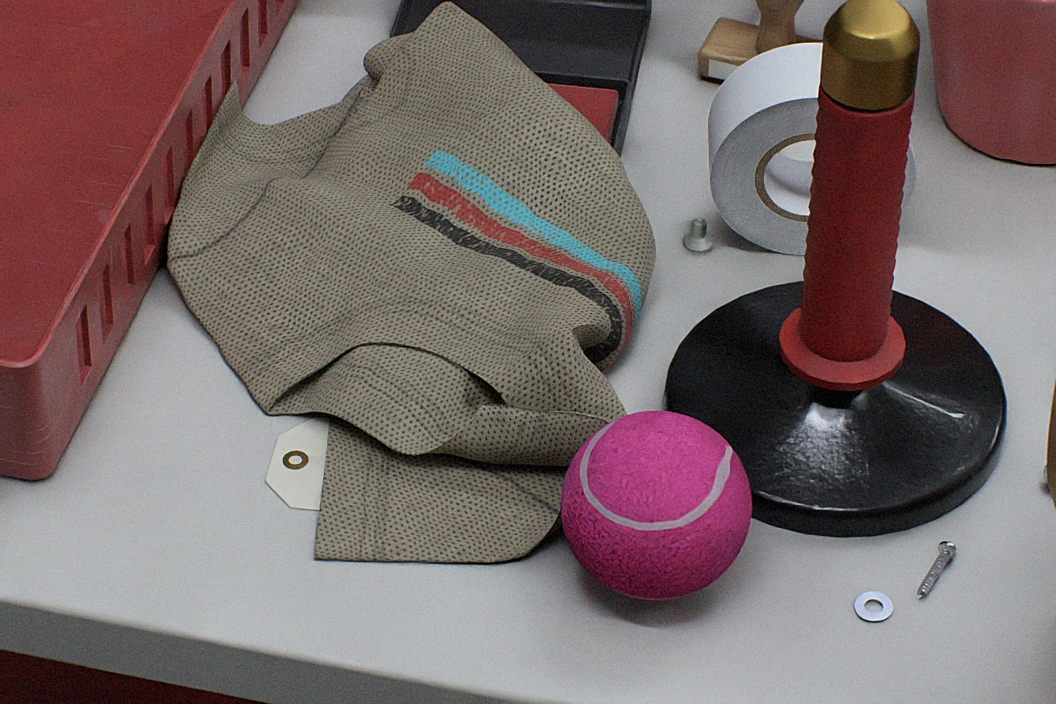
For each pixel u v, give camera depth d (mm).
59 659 1022
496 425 1032
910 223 1157
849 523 1023
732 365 1069
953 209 1163
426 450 1039
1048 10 1110
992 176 1179
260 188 1142
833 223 993
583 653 987
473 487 1042
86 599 1005
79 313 1039
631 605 1004
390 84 1179
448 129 1146
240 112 1191
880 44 939
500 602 1005
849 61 943
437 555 1018
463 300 1086
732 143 1103
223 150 1172
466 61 1168
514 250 1109
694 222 1139
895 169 978
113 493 1044
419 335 1077
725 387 1061
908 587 1010
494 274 1093
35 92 1215
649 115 1209
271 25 1225
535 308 1077
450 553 1019
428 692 982
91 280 1046
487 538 1024
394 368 1067
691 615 1000
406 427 1052
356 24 1257
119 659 1013
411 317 1083
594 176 1128
